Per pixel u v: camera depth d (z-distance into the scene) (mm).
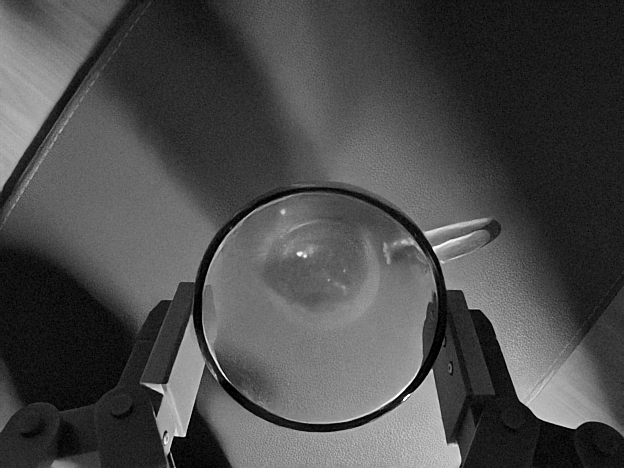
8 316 190
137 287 187
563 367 187
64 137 183
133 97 181
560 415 189
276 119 180
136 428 88
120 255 186
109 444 85
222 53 178
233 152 182
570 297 182
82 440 91
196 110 181
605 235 179
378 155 180
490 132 177
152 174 183
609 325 185
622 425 188
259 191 182
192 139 182
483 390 97
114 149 183
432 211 181
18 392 193
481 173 179
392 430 189
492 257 181
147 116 181
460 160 179
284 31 177
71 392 192
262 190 182
